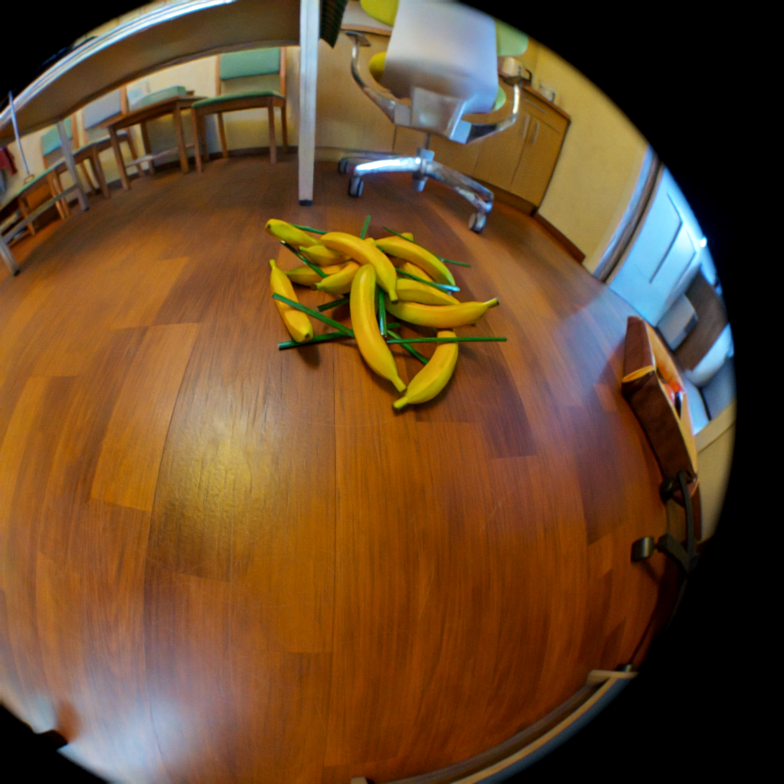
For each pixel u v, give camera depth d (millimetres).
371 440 286
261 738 110
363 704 139
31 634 116
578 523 216
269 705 139
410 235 486
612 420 298
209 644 173
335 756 93
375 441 285
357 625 190
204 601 197
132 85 536
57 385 317
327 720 128
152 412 298
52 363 341
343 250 364
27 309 449
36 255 700
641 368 271
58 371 332
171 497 249
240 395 312
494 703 106
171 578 206
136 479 255
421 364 340
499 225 735
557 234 879
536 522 227
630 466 244
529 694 95
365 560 223
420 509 247
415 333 369
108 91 343
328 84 612
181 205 688
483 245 581
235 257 469
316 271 388
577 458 265
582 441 279
